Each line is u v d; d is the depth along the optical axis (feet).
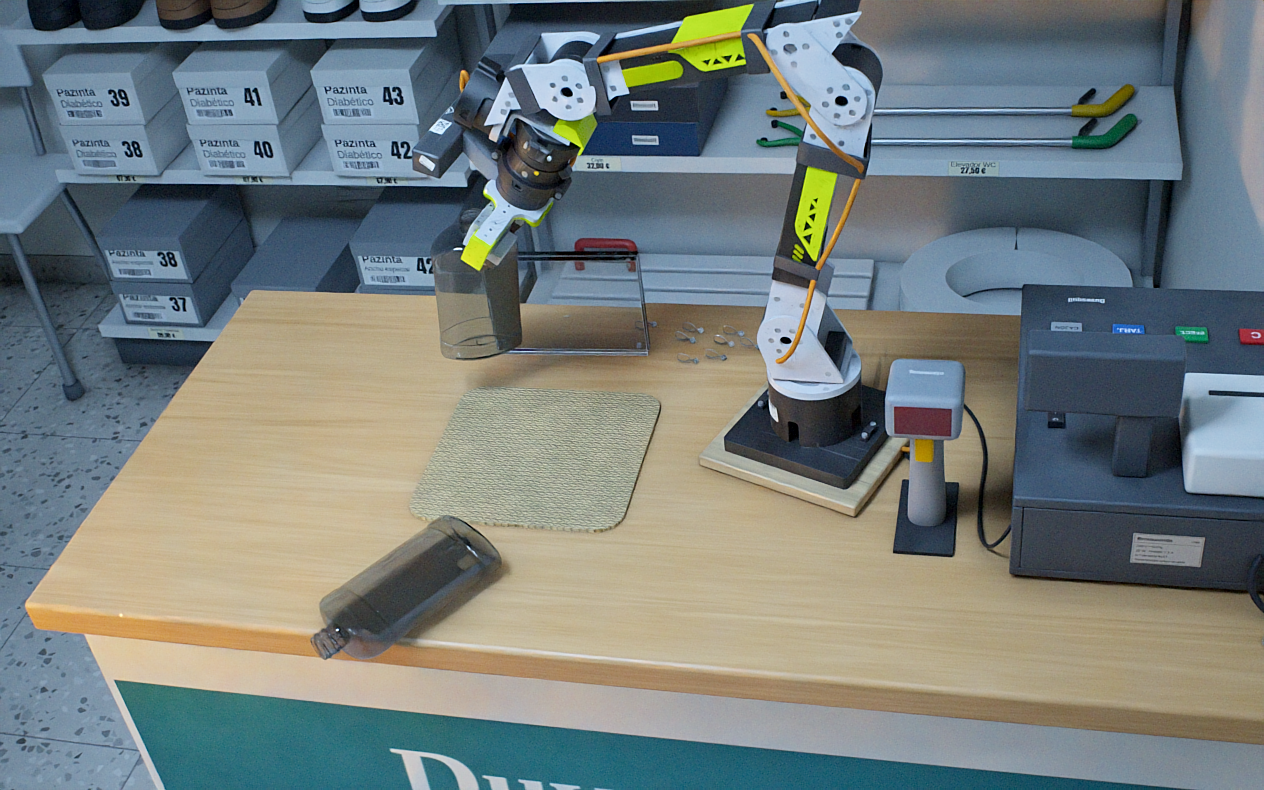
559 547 4.910
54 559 9.856
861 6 9.617
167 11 9.571
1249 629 4.305
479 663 4.636
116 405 11.163
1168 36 9.190
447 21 10.043
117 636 4.969
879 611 4.528
